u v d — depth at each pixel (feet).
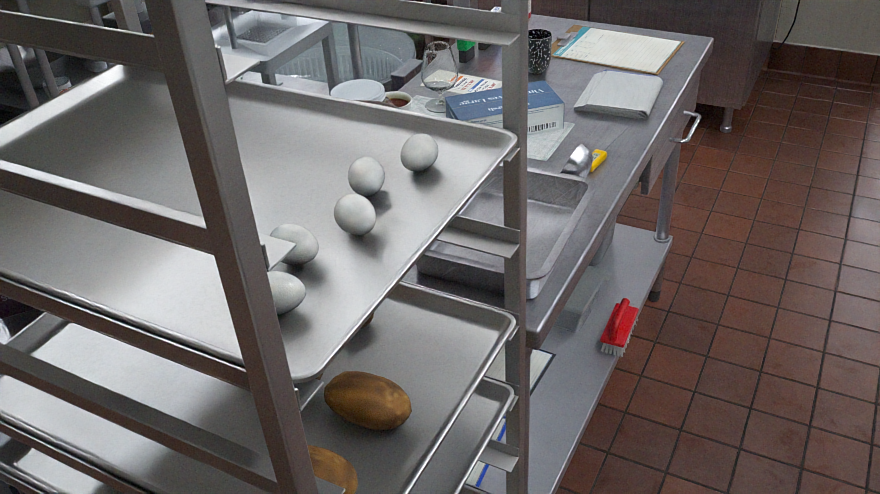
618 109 6.002
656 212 10.144
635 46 7.020
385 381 3.355
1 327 4.460
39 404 3.592
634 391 7.760
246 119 3.607
